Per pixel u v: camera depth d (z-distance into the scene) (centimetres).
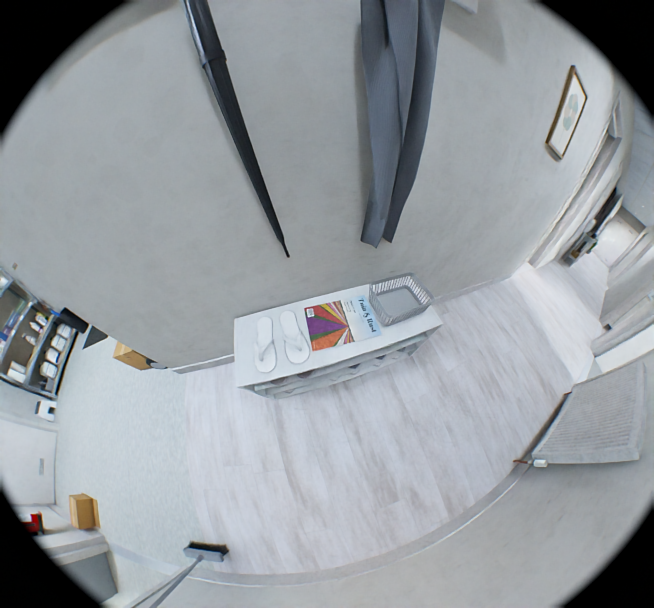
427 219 60.8
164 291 49.5
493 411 79.9
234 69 12.9
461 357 104.4
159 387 93.3
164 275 45.0
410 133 27.8
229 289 61.2
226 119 19.2
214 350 91.4
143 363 92.5
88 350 104.8
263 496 61.5
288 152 32.2
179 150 22.0
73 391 71.9
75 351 101.3
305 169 37.0
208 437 78.3
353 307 74.7
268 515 55.0
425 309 69.8
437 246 76.0
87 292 31.4
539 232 91.5
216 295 61.1
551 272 164.7
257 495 61.5
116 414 73.8
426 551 33.2
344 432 83.7
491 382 91.3
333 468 72.3
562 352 92.8
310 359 62.6
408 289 79.8
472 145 35.3
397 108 20.3
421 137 27.8
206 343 83.5
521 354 99.5
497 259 106.2
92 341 111.8
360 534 49.0
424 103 20.3
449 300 133.6
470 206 58.7
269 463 73.1
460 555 22.9
